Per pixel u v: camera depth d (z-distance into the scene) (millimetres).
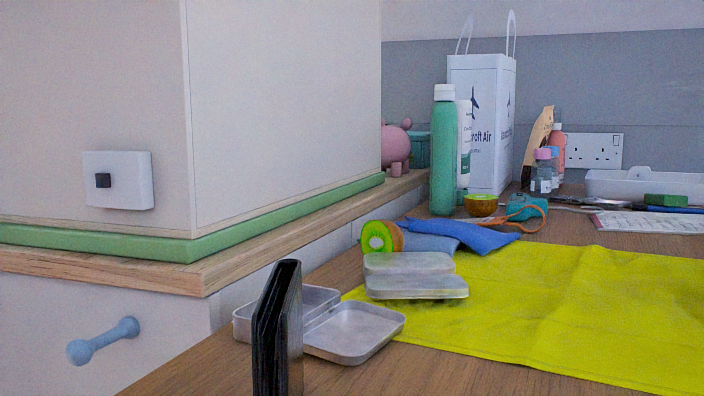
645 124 1447
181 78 567
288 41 751
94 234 620
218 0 610
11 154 660
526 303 588
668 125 1434
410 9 1523
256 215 701
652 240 840
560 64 1496
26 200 663
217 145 622
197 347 493
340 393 415
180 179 584
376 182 1071
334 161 903
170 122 579
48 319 648
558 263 726
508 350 481
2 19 636
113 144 608
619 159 1470
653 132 1447
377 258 665
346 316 541
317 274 691
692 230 881
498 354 474
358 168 997
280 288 391
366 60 1004
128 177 584
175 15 559
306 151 814
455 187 1016
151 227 607
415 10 1522
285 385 313
